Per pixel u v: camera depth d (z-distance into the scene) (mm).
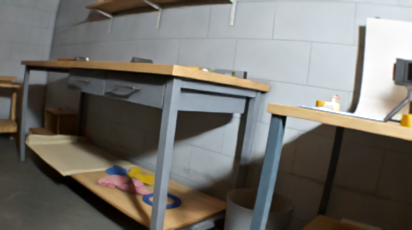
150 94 1179
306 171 1442
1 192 1646
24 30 3126
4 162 2213
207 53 1849
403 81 651
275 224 1198
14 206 1517
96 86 1445
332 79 1357
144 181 1795
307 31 1433
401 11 1106
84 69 1533
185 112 1962
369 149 1236
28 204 1597
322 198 1303
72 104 2994
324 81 1384
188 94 1229
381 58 1134
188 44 1950
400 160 1135
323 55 1383
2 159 2274
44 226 1398
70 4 3167
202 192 1869
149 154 2186
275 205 1430
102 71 1412
